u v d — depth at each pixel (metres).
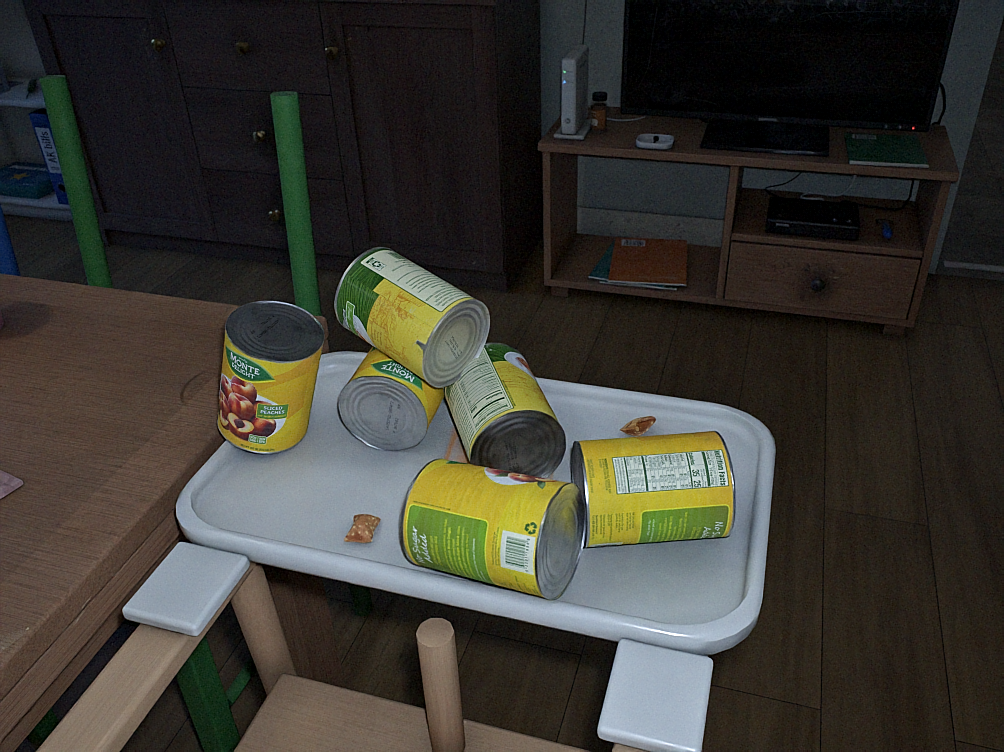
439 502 0.575
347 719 0.739
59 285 1.003
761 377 2.117
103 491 0.701
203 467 0.703
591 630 0.569
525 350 2.255
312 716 0.742
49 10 2.432
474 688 1.416
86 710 0.545
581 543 0.602
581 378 2.140
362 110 2.322
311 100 2.342
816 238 2.173
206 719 1.120
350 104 2.314
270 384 0.679
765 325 2.315
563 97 2.177
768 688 1.397
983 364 2.129
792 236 2.187
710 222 2.625
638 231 2.710
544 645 1.482
